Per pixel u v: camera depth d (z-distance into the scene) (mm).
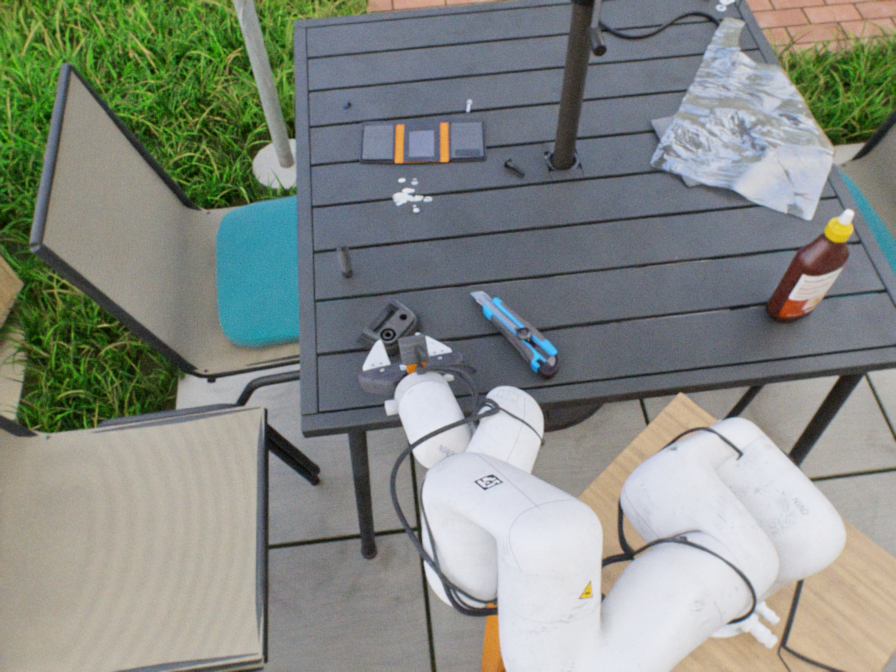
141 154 1601
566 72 1263
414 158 1444
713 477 729
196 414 1421
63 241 1252
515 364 1208
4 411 1992
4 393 2021
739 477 771
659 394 1191
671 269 1301
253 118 2563
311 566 1761
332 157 1459
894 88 2515
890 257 1616
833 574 1019
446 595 696
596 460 1887
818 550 733
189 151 2415
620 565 1031
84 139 1404
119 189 1485
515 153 1455
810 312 1237
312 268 1317
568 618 601
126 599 1253
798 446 1546
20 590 1268
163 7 2856
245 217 1708
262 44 2058
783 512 746
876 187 1764
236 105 2493
